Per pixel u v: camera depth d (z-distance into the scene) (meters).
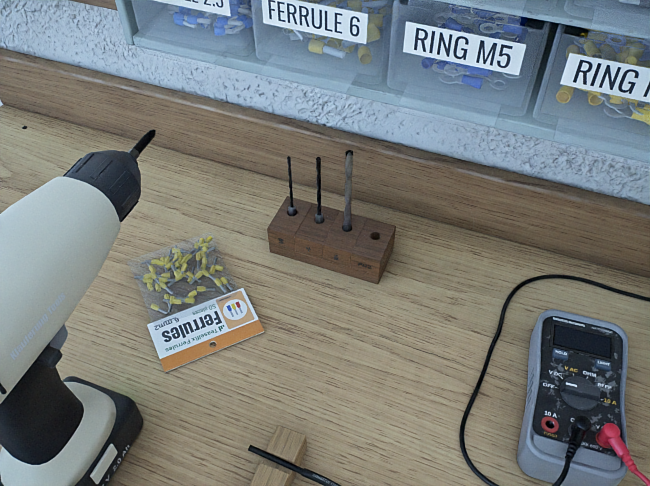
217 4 0.332
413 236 0.592
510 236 0.581
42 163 0.662
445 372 0.498
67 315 0.344
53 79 0.663
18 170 0.655
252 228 0.600
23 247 0.319
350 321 0.530
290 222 0.561
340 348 0.512
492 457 0.452
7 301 0.304
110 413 0.425
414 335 0.520
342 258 0.546
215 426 0.469
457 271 0.564
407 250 0.581
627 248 0.541
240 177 0.646
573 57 0.282
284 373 0.498
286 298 0.546
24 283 0.311
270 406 0.479
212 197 0.627
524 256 0.575
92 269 0.355
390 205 0.610
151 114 0.645
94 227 0.351
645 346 0.512
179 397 0.484
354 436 0.463
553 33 0.370
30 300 0.313
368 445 0.459
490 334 0.521
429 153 0.563
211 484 0.441
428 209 0.596
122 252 0.581
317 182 0.527
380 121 0.569
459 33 0.294
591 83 0.287
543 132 0.314
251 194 0.630
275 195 0.629
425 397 0.483
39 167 0.658
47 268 0.322
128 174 0.379
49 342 0.353
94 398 0.422
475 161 0.561
